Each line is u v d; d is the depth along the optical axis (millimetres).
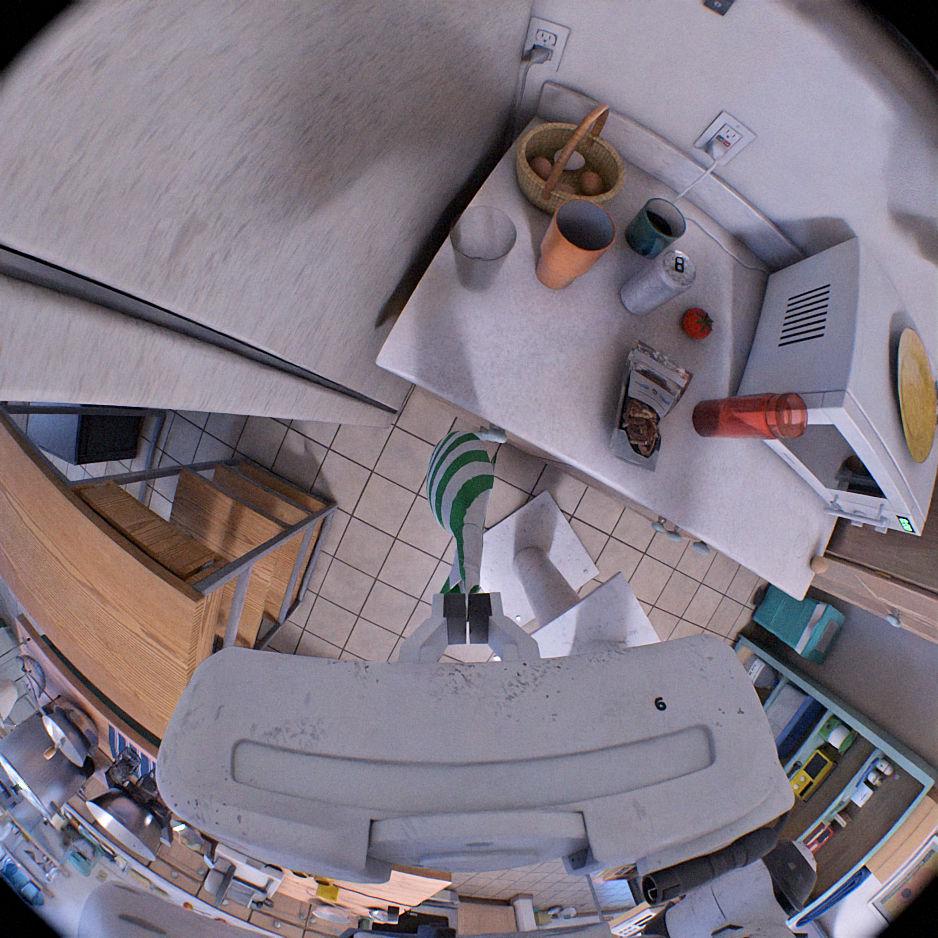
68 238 85
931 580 332
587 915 1998
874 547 524
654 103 389
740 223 531
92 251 105
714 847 55
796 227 447
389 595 1558
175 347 218
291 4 81
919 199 156
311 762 82
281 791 71
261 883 668
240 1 55
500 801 74
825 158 261
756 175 407
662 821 60
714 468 620
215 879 543
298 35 110
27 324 85
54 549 507
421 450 1506
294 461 1487
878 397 336
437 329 578
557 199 499
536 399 595
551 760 85
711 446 616
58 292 101
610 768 80
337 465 1497
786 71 167
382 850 62
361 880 62
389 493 1517
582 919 1943
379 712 98
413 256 623
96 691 741
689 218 566
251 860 689
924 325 335
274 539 933
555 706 100
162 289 175
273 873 682
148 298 168
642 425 553
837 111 164
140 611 530
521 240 568
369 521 1524
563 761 85
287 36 105
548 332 585
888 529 497
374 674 112
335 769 81
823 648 1185
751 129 320
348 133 243
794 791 859
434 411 1493
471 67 310
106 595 524
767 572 651
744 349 601
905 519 388
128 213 114
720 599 1641
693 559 1608
